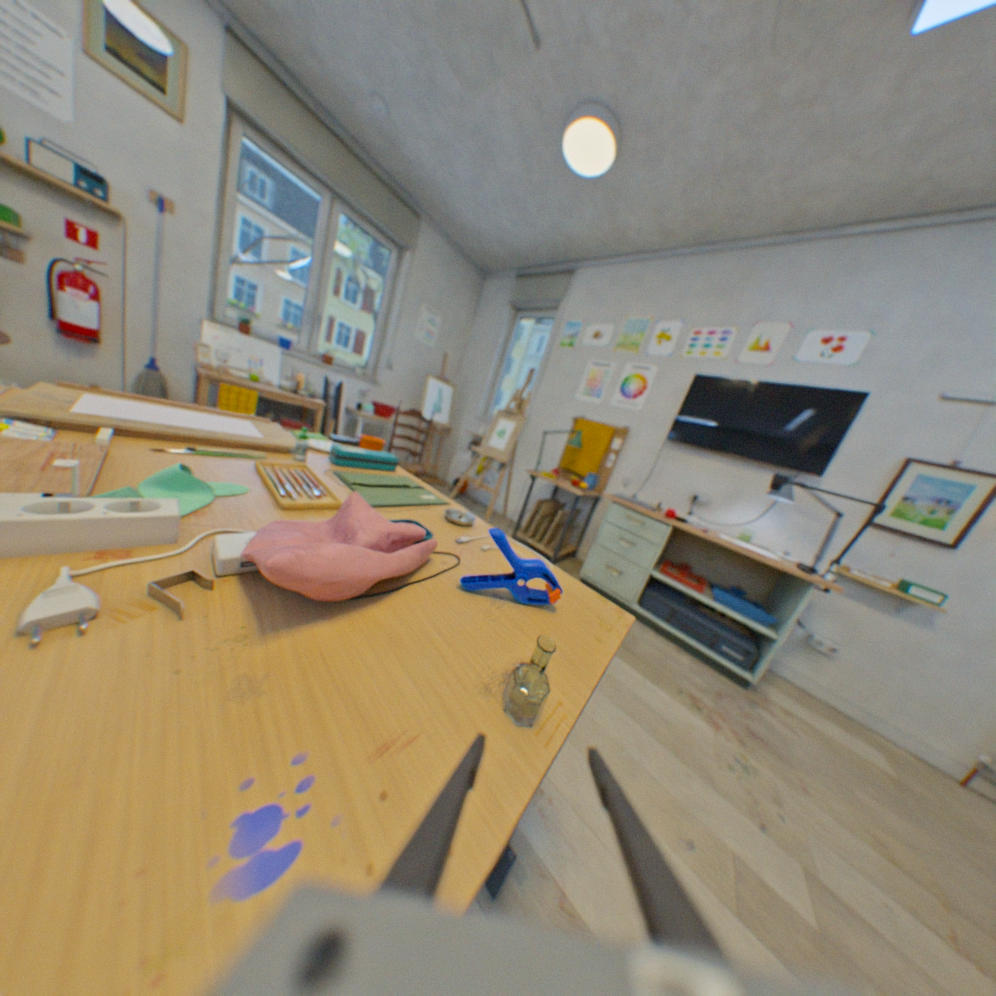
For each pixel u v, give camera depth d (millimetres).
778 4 1085
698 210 1968
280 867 148
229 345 2116
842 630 1716
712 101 1408
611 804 109
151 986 113
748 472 2014
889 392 1638
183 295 1991
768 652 1541
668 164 1748
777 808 999
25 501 277
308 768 188
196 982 116
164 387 2059
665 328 2378
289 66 1924
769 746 1262
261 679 230
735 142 1536
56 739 166
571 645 396
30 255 1558
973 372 1471
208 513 418
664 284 2397
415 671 281
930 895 889
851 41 1111
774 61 1222
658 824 836
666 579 1847
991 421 1434
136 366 1954
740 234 2038
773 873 811
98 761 163
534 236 2747
